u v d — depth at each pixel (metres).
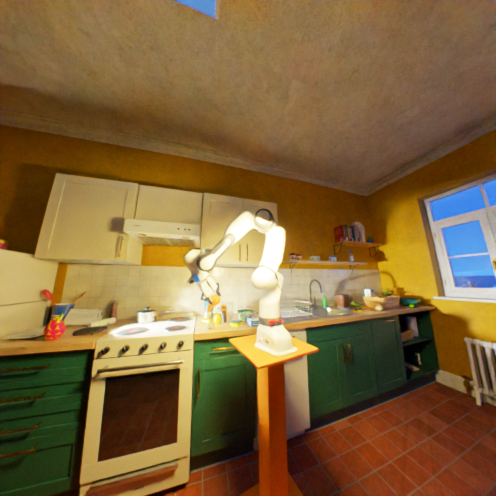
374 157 2.003
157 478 0.832
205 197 1.527
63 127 1.496
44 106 1.332
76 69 1.101
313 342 1.311
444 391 1.604
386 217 2.448
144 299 1.481
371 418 1.331
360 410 1.400
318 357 1.308
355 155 1.978
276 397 0.720
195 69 1.138
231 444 0.997
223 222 1.544
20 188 1.339
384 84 1.223
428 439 1.119
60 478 0.743
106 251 1.201
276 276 0.817
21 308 1.020
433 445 1.071
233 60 1.092
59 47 0.983
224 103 1.380
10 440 0.711
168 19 0.896
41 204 1.368
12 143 1.376
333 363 1.341
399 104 1.368
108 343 0.881
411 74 1.152
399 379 1.526
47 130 1.470
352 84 1.231
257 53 1.057
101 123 1.516
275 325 0.761
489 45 0.974
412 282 2.087
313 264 2.150
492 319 1.442
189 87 1.251
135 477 0.782
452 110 1.398
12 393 0.749
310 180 2.389
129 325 1.193
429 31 0.931
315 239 2.238
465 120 1.485
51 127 1.474
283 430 0.707
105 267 1.431
